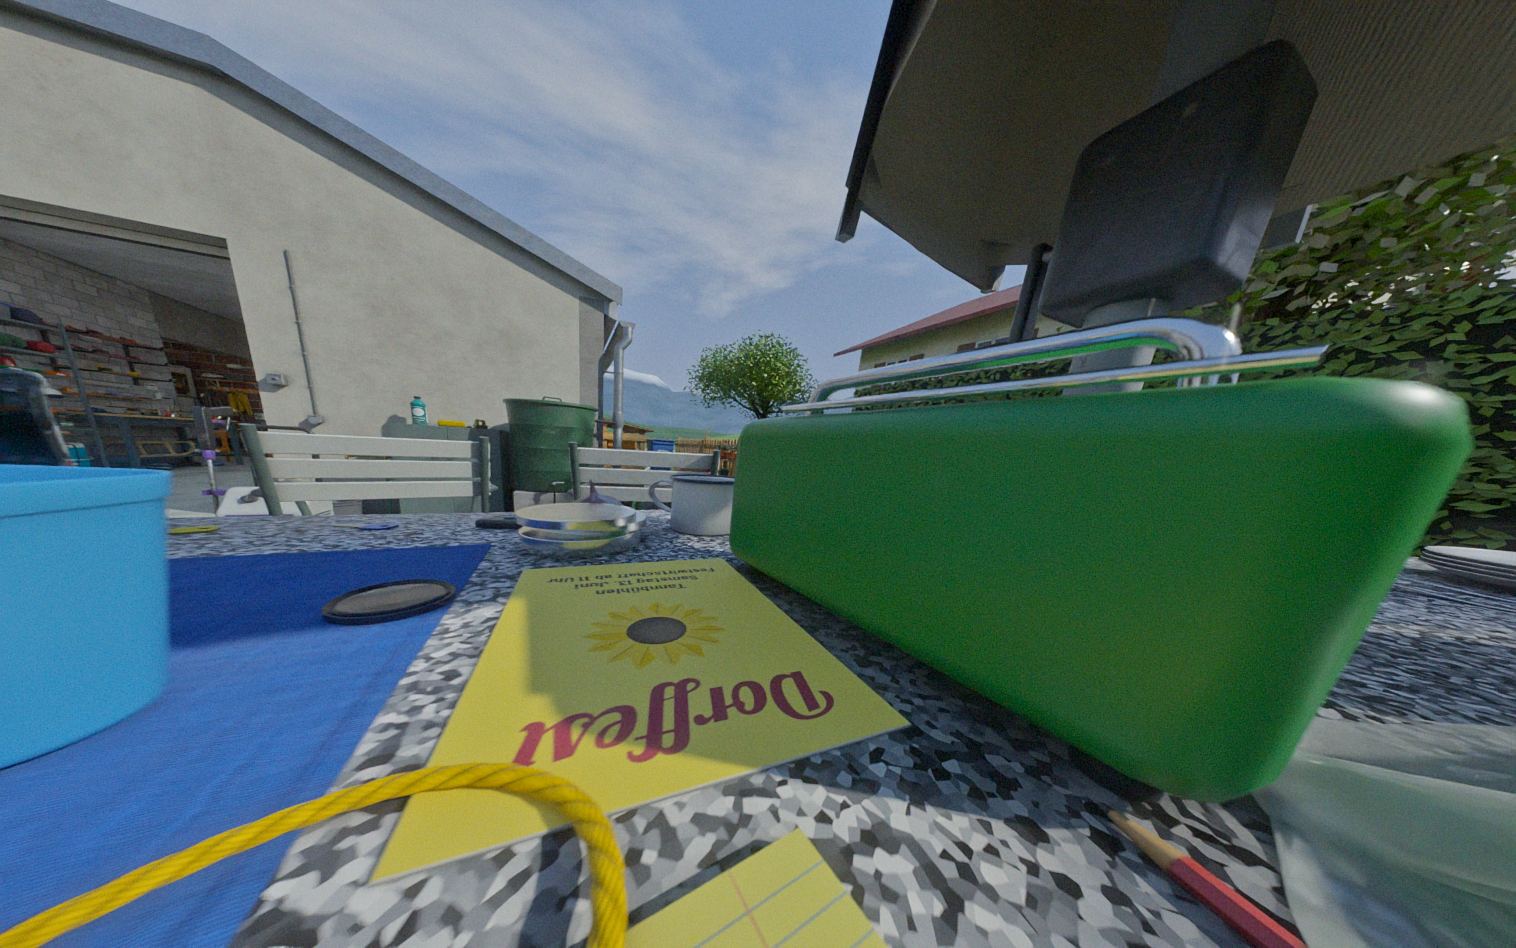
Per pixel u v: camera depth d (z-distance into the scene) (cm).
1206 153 18.3
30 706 9.6
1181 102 19.0
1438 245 235.4
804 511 20.7
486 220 249.4
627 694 14.1
